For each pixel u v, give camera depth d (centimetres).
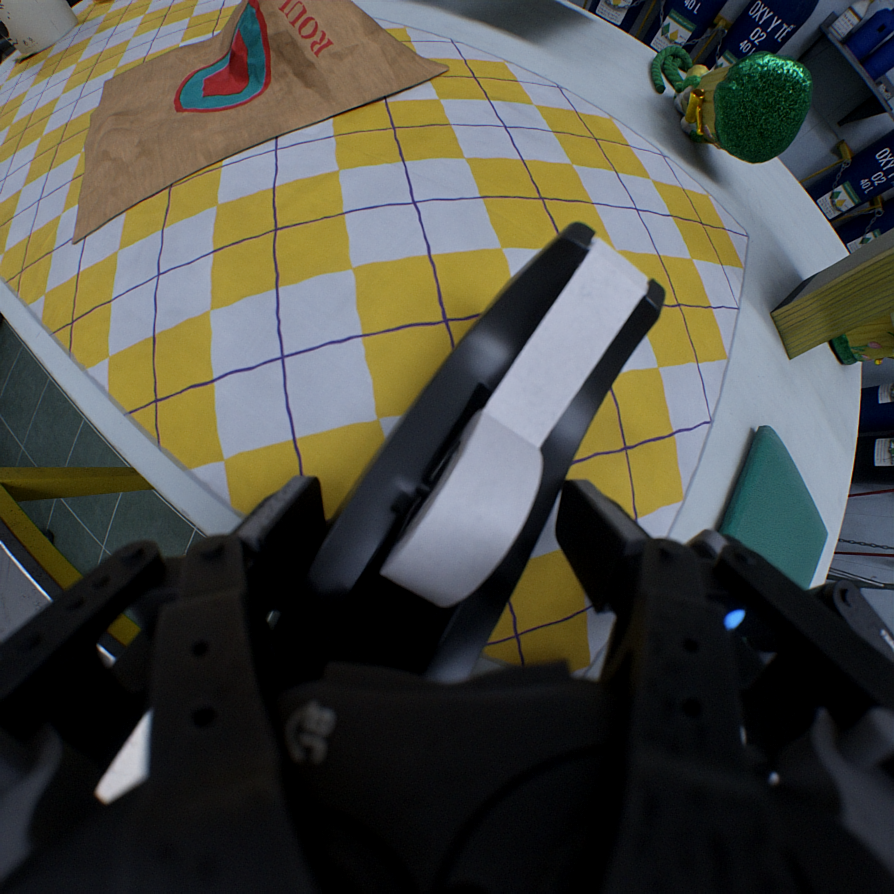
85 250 10.6
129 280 11.2
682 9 44.4
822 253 20.0
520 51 15.2
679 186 16.1
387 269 13.1
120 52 10.2
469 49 14.5
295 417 12.4
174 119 10.8
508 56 15.0
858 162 48.9
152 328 11.5
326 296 12.7
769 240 17.8
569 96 15.3
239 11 9.2
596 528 7.3
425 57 13.9
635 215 15.1
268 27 8.7
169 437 11.6
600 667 13.9
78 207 10.3
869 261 8.4
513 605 13.3
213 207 12.0
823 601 5.1
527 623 13.3
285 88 11.9
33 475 19.1
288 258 12.5
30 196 9.5
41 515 79.1
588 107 15.5
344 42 10.1
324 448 12.5
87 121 10.1
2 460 75.0
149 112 10.8
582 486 8.7
